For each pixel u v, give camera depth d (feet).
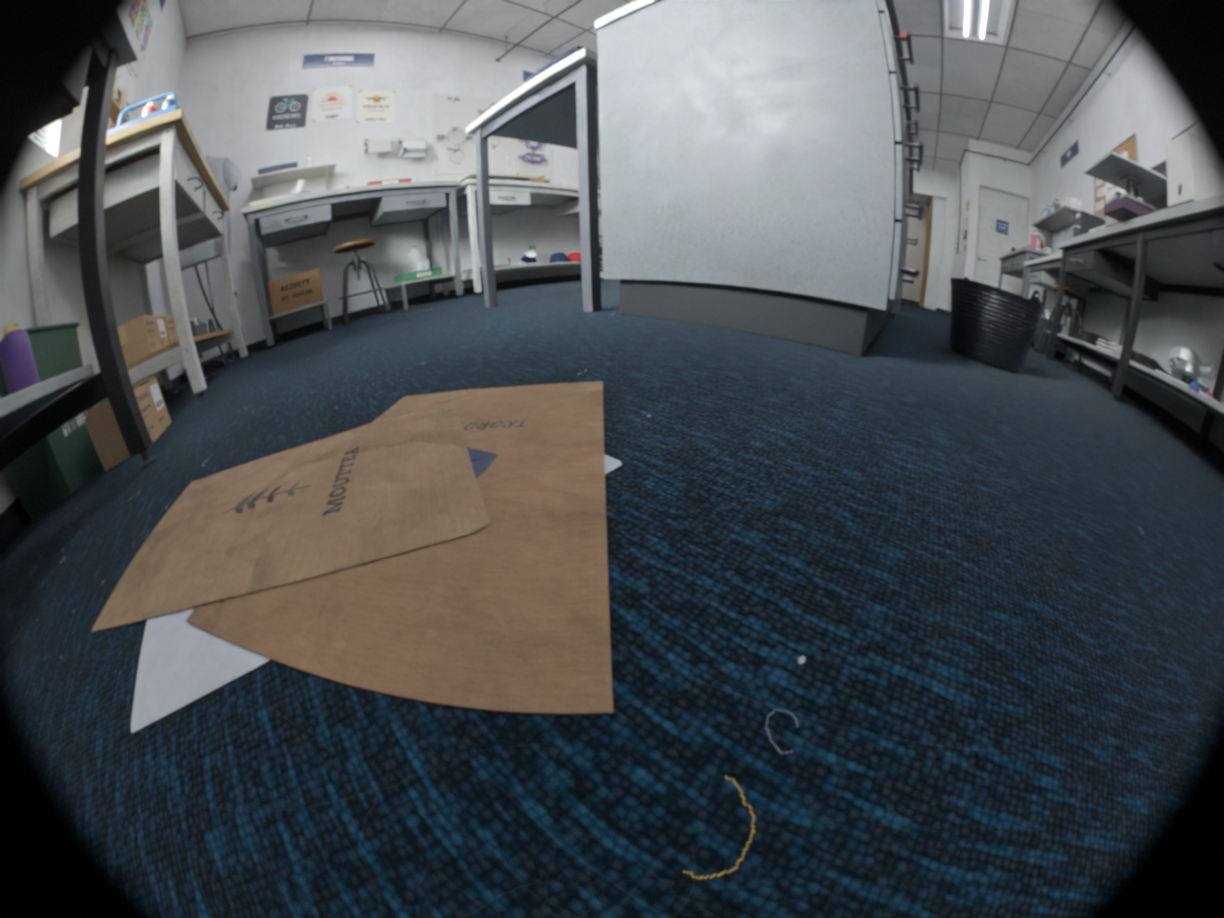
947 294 15.158
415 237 8.076
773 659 0.402
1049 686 0.217
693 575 0.549
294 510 0.655
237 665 0.303
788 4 0.971
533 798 0.259
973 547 0.509
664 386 1.339
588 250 3.072
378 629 0.428
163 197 0.987
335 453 0.912
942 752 0.225
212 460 0.918
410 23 4.356
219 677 0.272
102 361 0.535
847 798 0.222
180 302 1.554
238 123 3.067
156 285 2.689
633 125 2.138
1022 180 6.437
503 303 5.037
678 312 2.724
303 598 0.449
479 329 2.840
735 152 1.799
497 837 0.215
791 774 0.264
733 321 2.440
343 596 0.469
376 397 1.403
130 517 0.532
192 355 1.811
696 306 2.595
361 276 7.403
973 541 0.523
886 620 0.420
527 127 3.569
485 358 1.859
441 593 0.504
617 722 0.344
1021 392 1.555
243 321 5.391
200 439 1.135
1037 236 4.693
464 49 5.999
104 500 0.575
